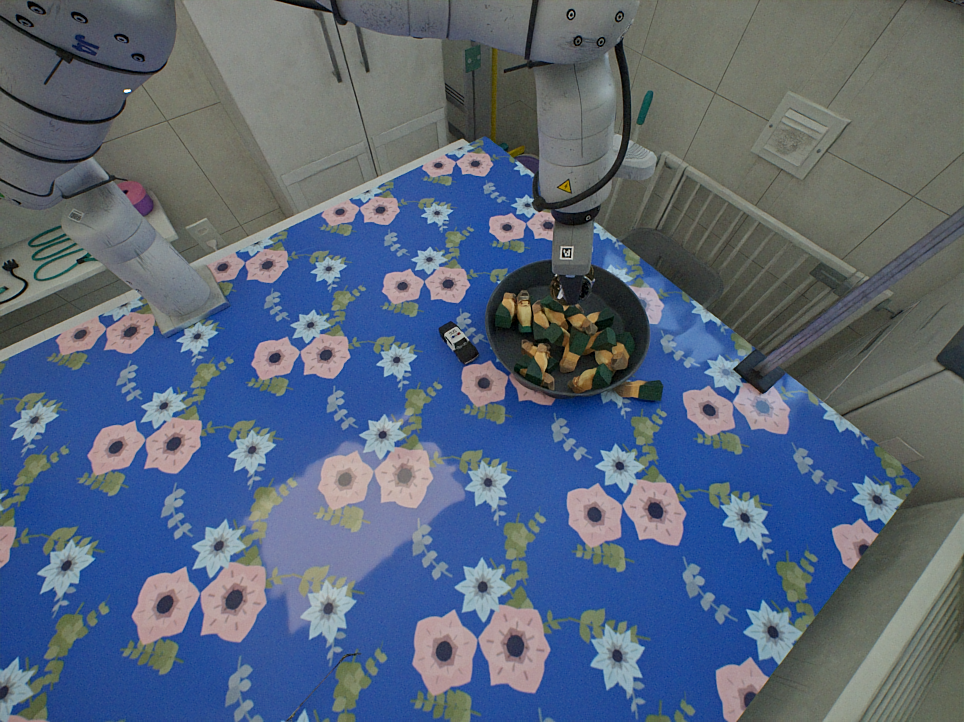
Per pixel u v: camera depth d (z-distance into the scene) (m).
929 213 0.987
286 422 0.644
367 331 0.728
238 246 0.836
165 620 0.514
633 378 0.680
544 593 0.527
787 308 1.410
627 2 0.252
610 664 0.490
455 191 0.913
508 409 0.653
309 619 0.514
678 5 1.177
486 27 0.268
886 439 0.744
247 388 0.673
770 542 0.556
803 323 1.296
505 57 1.708
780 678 0.583
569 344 0.665
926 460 0.707
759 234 1.348
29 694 0.478
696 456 0.615
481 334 0.724
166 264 0.653
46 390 0.673
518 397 0.664
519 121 2.003
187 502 0.584
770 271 1.387
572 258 0.436
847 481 0.595
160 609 0.519
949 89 0.857
